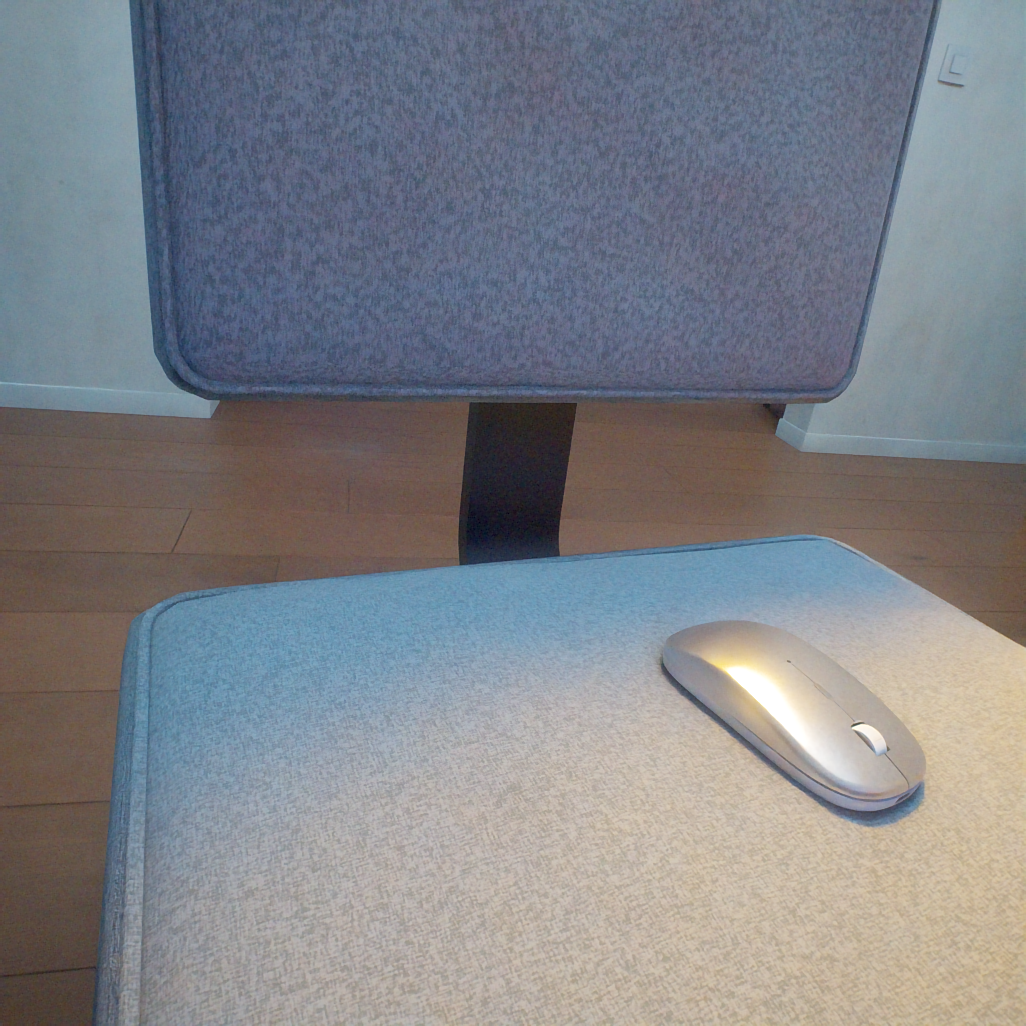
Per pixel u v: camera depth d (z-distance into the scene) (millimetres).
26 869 712
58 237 1737
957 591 1547
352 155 317
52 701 924
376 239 335
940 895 238
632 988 196
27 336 1808
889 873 243
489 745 271
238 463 1705
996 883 244
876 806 262
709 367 436
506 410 469
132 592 1168
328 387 355
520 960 201
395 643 323
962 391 2407
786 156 402
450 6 316
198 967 195
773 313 438
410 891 217
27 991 611
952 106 2024
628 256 390
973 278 2249
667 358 422
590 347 400
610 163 369
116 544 1299
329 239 326
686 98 372
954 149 2074
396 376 367
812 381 477
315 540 1404
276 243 318
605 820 243
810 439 2359
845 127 415
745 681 294
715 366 438
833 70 402
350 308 342
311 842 229
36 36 1580
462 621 345
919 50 424
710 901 220
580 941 207
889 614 413
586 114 357
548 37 337
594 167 367
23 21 1565
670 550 483
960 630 404
